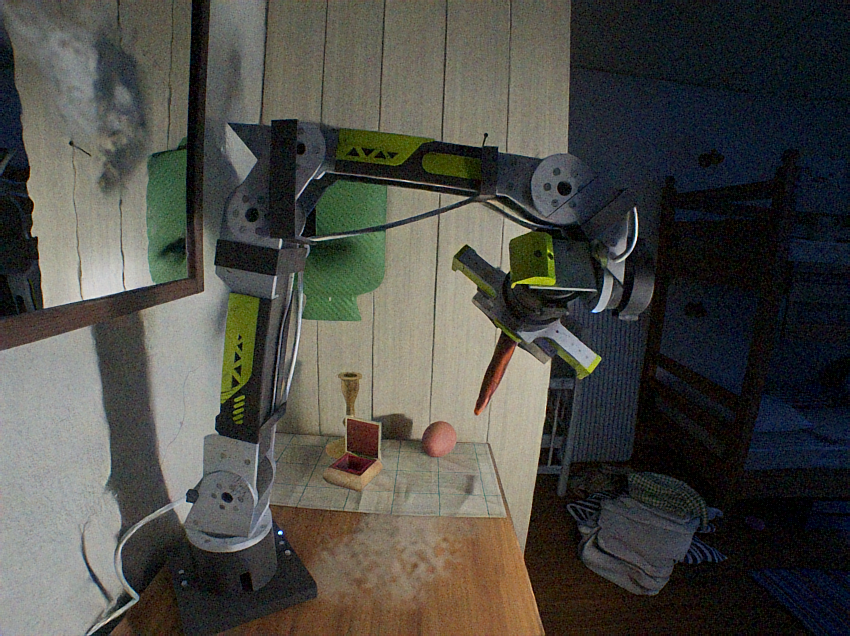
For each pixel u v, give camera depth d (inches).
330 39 28.88
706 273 79.38
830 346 102.96
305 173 13.05
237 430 14.74
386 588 18.00
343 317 31.04
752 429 65.20
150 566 18.11
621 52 82.16
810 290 58.98
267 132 12.95
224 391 14.52
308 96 29.75
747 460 68.57
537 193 13.03
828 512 69.70
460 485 26.82
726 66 81.53
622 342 98.38
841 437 70.38
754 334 63.98
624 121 93.01
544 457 103.03
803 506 71.02
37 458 12.17
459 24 28.55
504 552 20.63
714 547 67.39
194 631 14.04
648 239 98.40
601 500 69.92
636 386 98.91
